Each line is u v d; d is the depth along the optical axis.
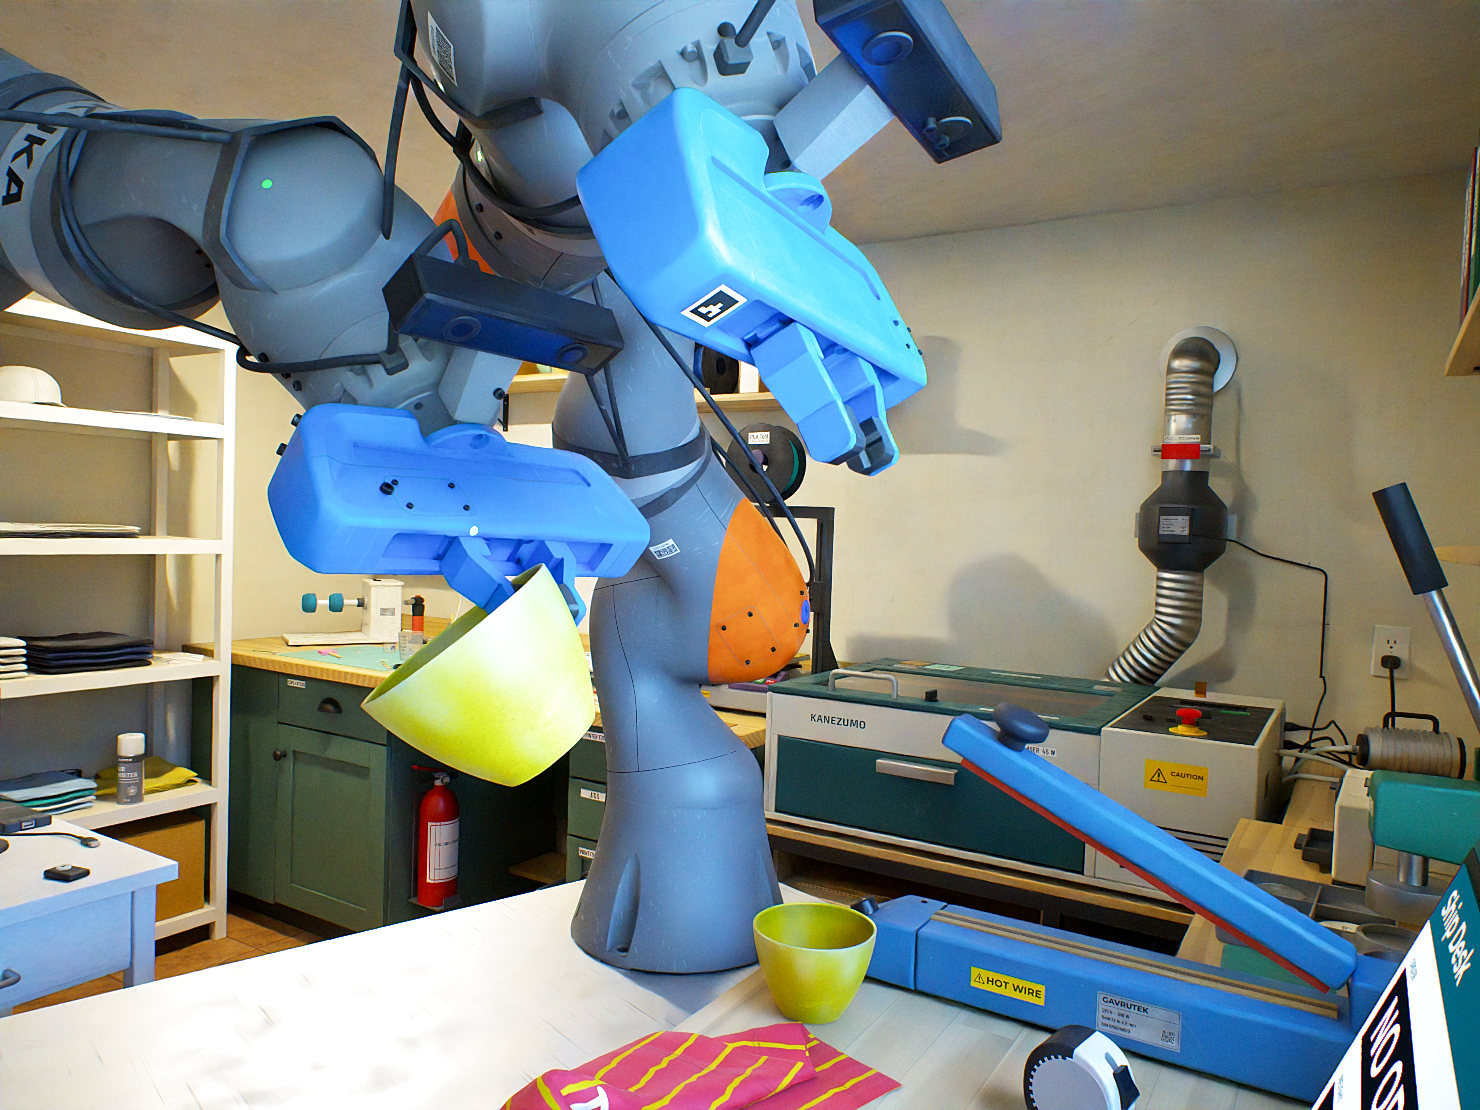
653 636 1.041
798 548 2.975
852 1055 0.760
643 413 0.889
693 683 1.139
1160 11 1.543
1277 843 1.508
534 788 3.326
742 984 0.871
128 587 3.164
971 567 2.702
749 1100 0.680
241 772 3.172
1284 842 1.514
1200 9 1.533
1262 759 1.728
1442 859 0.894
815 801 2.095
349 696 2.895
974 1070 0.745
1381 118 1.899
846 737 2.058
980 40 1.653
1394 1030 0.269
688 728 1.072
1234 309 2.364
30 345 2.902
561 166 0.561
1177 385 2.286
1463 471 2.139
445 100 0.478
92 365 3.044
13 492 2.883
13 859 1.452
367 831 2.873
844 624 2.900
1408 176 2.184
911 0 0.334
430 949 1.046
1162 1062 0.765
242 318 0.555
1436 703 2.169
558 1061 0.838
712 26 0.383
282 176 0.521
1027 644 2.626
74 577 3.030
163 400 3.175
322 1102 0.768
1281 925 0.731
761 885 1.083
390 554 0.474
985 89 0.414
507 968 1.008
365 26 1.679
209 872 3.270
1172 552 2.258
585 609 0.503
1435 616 0.911
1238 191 2.319
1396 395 2.200
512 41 0.415
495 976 0.989
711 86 0.385
